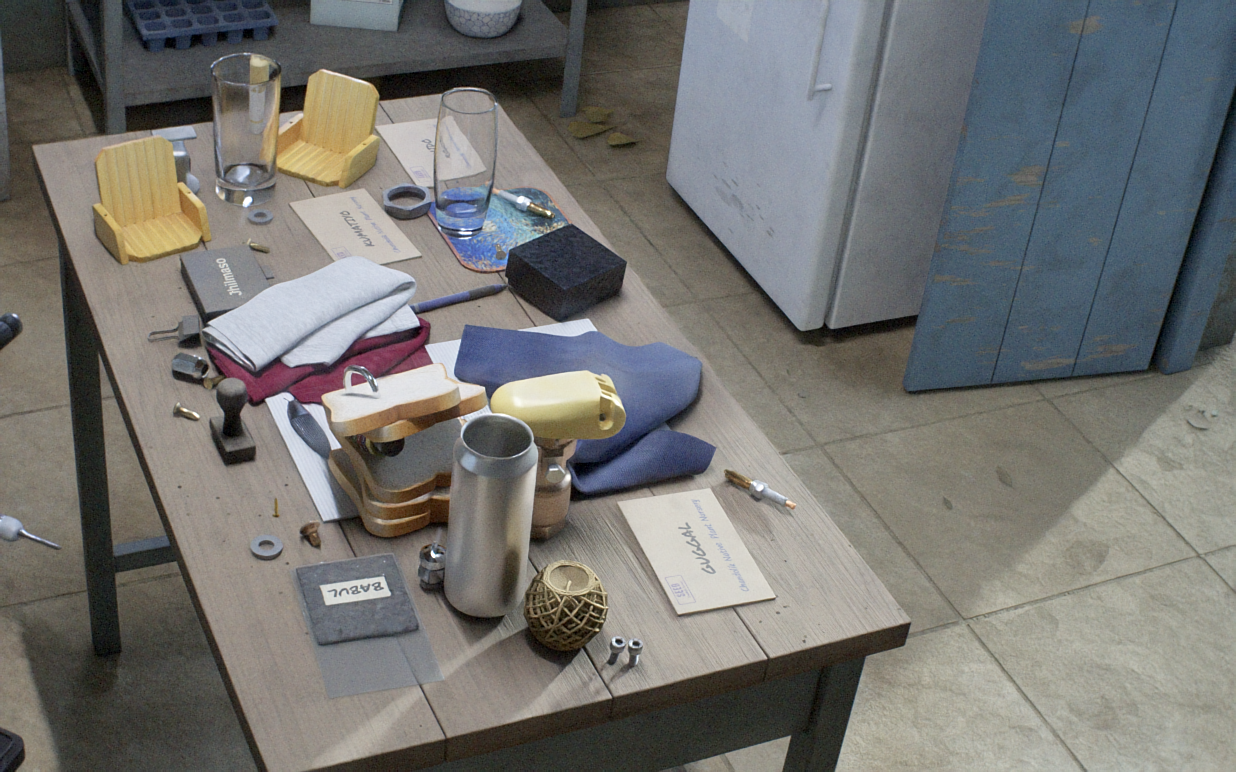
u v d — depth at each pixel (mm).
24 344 3041
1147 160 3000
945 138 3092
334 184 2049
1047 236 3039
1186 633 2743
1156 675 2661
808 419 3090
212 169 2056
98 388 2228
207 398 1717
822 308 3208
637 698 1472
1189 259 3196
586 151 3759
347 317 1786
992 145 2894
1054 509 2959
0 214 3359
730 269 3447
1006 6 2742
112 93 3406
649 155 3772
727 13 3255
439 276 1923
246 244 1903
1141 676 2657
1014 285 3084
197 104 3768
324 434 1670
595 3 4318
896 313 3292
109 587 2417
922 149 3086
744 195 3319
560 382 1539
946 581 2790
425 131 2166
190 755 2359
